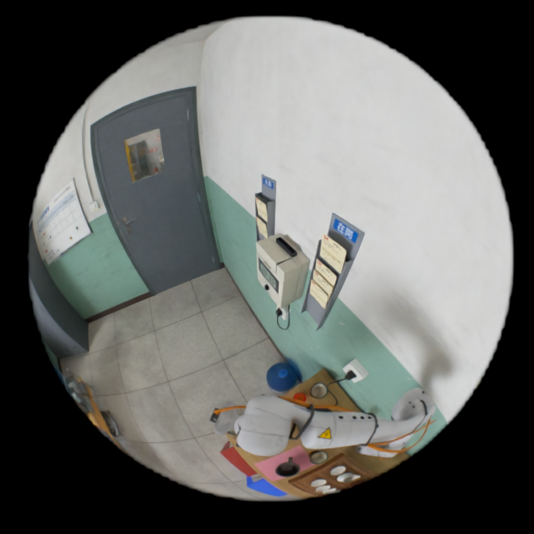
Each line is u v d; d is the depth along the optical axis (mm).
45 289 592
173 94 836
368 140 274
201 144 1279
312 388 654
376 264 381
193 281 2122
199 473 482
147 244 1537
